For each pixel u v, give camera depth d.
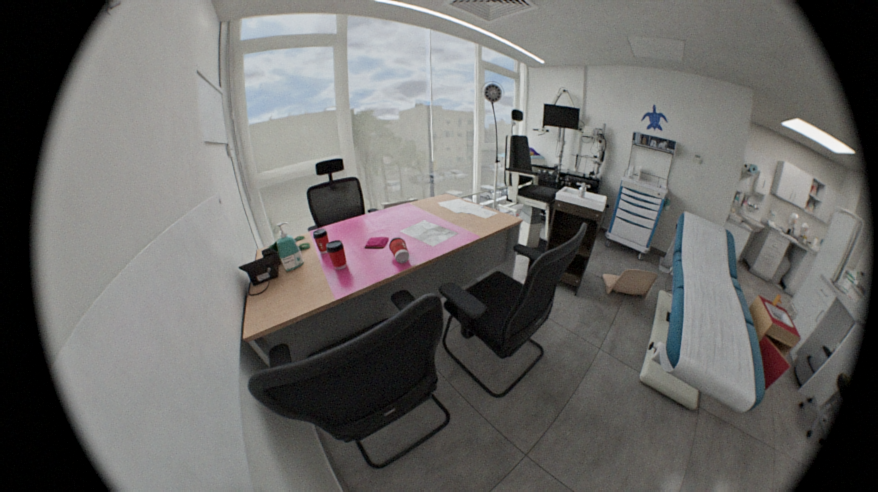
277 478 0.283
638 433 0.689
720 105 1.066
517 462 0.725
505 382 1.151
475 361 1.298
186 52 0.267
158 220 0.258
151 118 0.191
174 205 0.340
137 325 0.123
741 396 0.274
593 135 2.456
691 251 1.169
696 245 1.189
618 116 2.212
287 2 0.731
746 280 1.514
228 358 0.407
